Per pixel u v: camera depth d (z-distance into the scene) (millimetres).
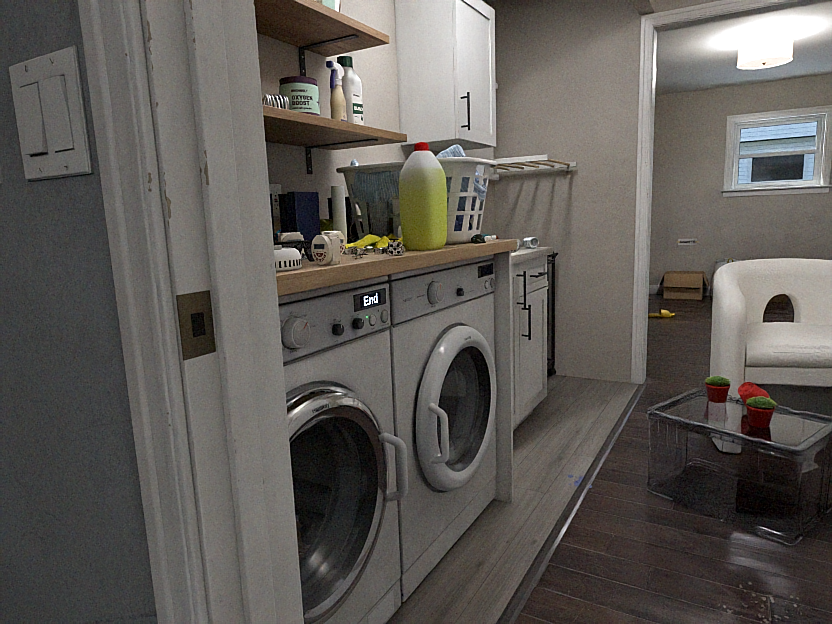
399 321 1465
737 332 2399
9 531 759
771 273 2809
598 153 3444
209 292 531
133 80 468
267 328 600
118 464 596
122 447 587
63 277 590
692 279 6632
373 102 2539
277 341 614
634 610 1547
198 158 514
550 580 1687
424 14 2577
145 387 530
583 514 2046
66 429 639
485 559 1801
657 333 4946
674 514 2023
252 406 572
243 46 552
